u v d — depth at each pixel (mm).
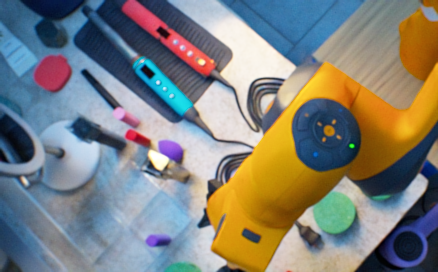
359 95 527
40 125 977
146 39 990
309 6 1898
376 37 1096
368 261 1720
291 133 437
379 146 520
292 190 460
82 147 944
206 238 916
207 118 955
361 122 517
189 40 981
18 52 1000
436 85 494
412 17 1008
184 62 974
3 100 922
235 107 955
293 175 445
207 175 936
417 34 959
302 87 510
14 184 949
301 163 436
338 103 463
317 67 528
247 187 513
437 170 1054
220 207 624
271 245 530
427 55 978
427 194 1745
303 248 900
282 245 904
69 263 852
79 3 1010
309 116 443
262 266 522
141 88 973
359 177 543
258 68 965
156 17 971
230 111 954
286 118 449
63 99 983
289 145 437
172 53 981
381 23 1101
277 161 450
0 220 836
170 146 910
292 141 436
